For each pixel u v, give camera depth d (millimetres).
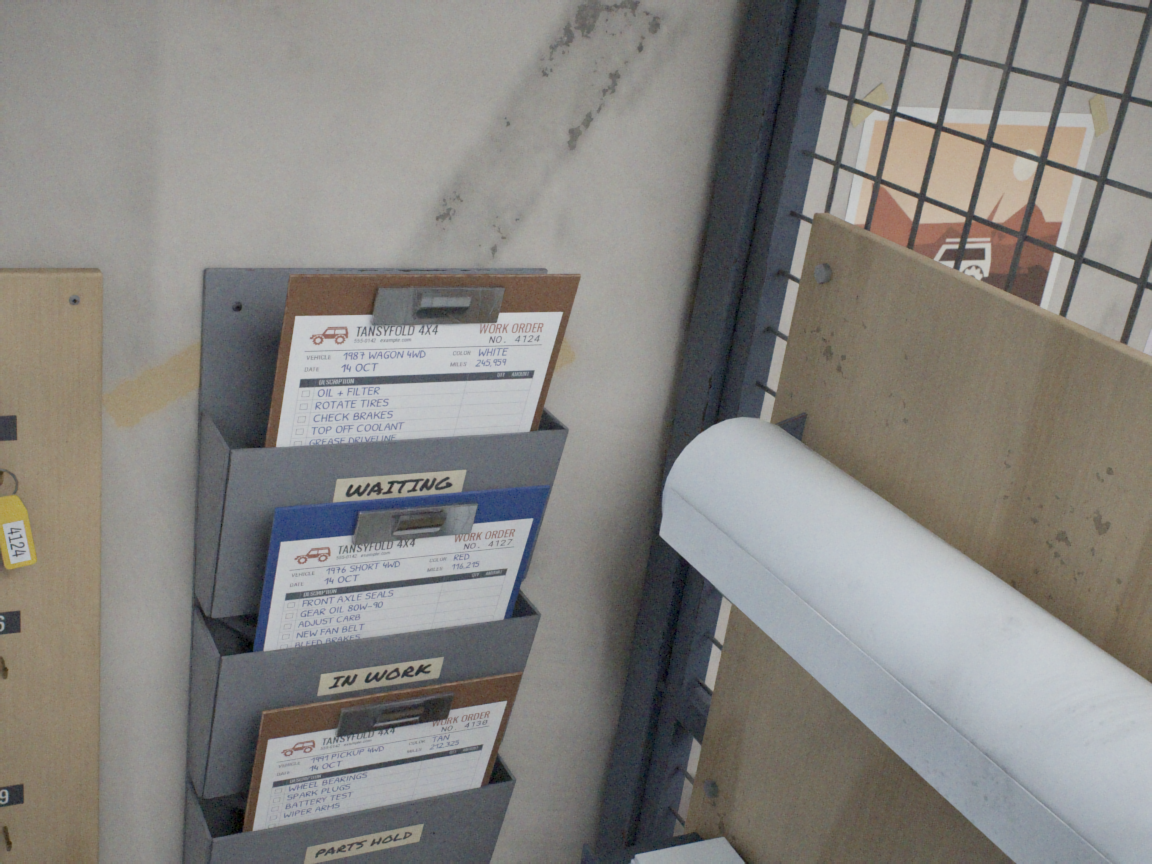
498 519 1095
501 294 1002
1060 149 1367
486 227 1111
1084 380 809
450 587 1121
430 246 1095
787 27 1076
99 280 969
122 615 1103
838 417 1016
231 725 1109
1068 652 729
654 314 1223
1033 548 852
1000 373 868
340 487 1055
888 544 833
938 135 954
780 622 868
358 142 1033
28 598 1042
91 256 977
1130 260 1483
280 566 1027
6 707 1071
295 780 1126
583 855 1168
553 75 1083
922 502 940
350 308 960
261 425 1084
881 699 784
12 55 901
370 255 1075
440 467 1086
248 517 1035
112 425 1035
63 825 1139
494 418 1083
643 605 1314
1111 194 1427
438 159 1068
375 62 1014
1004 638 744
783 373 1074
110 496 1057
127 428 1041
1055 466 832
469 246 1111
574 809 1435
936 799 944
